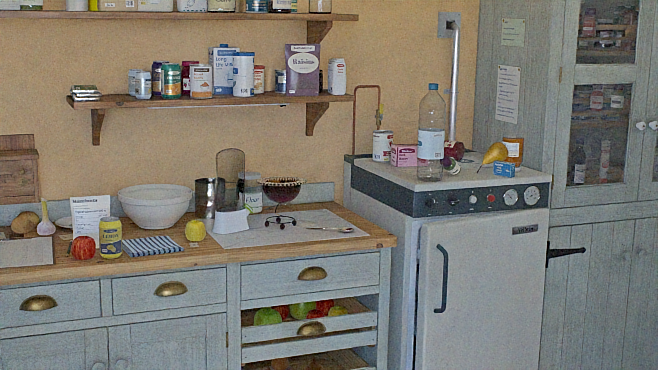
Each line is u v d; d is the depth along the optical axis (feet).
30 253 8.398
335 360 10.638
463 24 11.135
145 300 8.451
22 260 8.172
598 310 10.899
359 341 9.470
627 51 10.657
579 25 10.230
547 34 9.865
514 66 10.508
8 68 9.194
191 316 8.683
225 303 8.777
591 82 10.163
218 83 9.772
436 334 9.276
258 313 9.612
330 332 9.802
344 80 9.917
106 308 8.322
